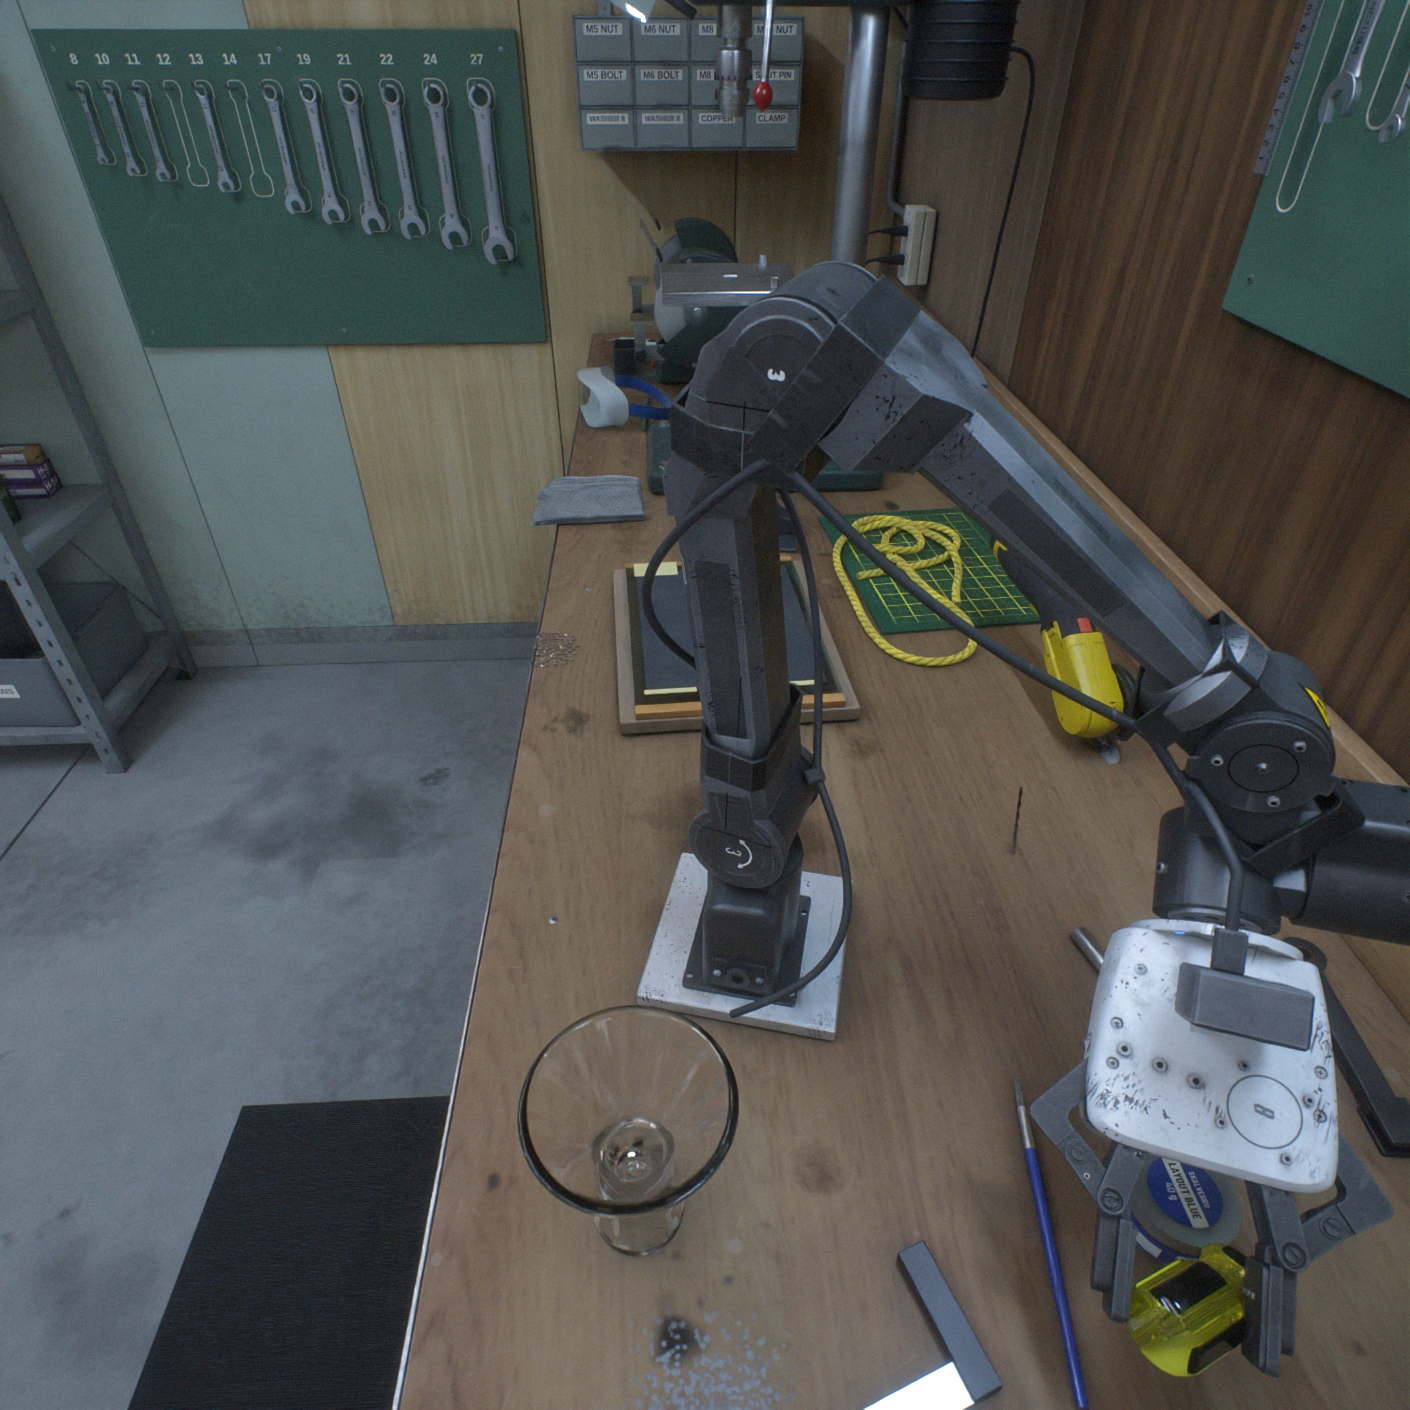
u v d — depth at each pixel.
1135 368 0.959
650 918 0.672
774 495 0.461
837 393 0.360
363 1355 1.189
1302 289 0.687
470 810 2.028
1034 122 1.192
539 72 1.717
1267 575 0.759
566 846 0.732
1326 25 0.654
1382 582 0.637
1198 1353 0.367
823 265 0.402
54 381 2.010
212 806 2.038
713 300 1.146
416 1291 0.472
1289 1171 0.381
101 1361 1.186
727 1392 0.437
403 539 2.283
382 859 1.908
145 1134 1.431
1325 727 0.385
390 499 2.217
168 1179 1.374
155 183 1.782
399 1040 1.565
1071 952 0.648
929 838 0.740
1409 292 0.589
